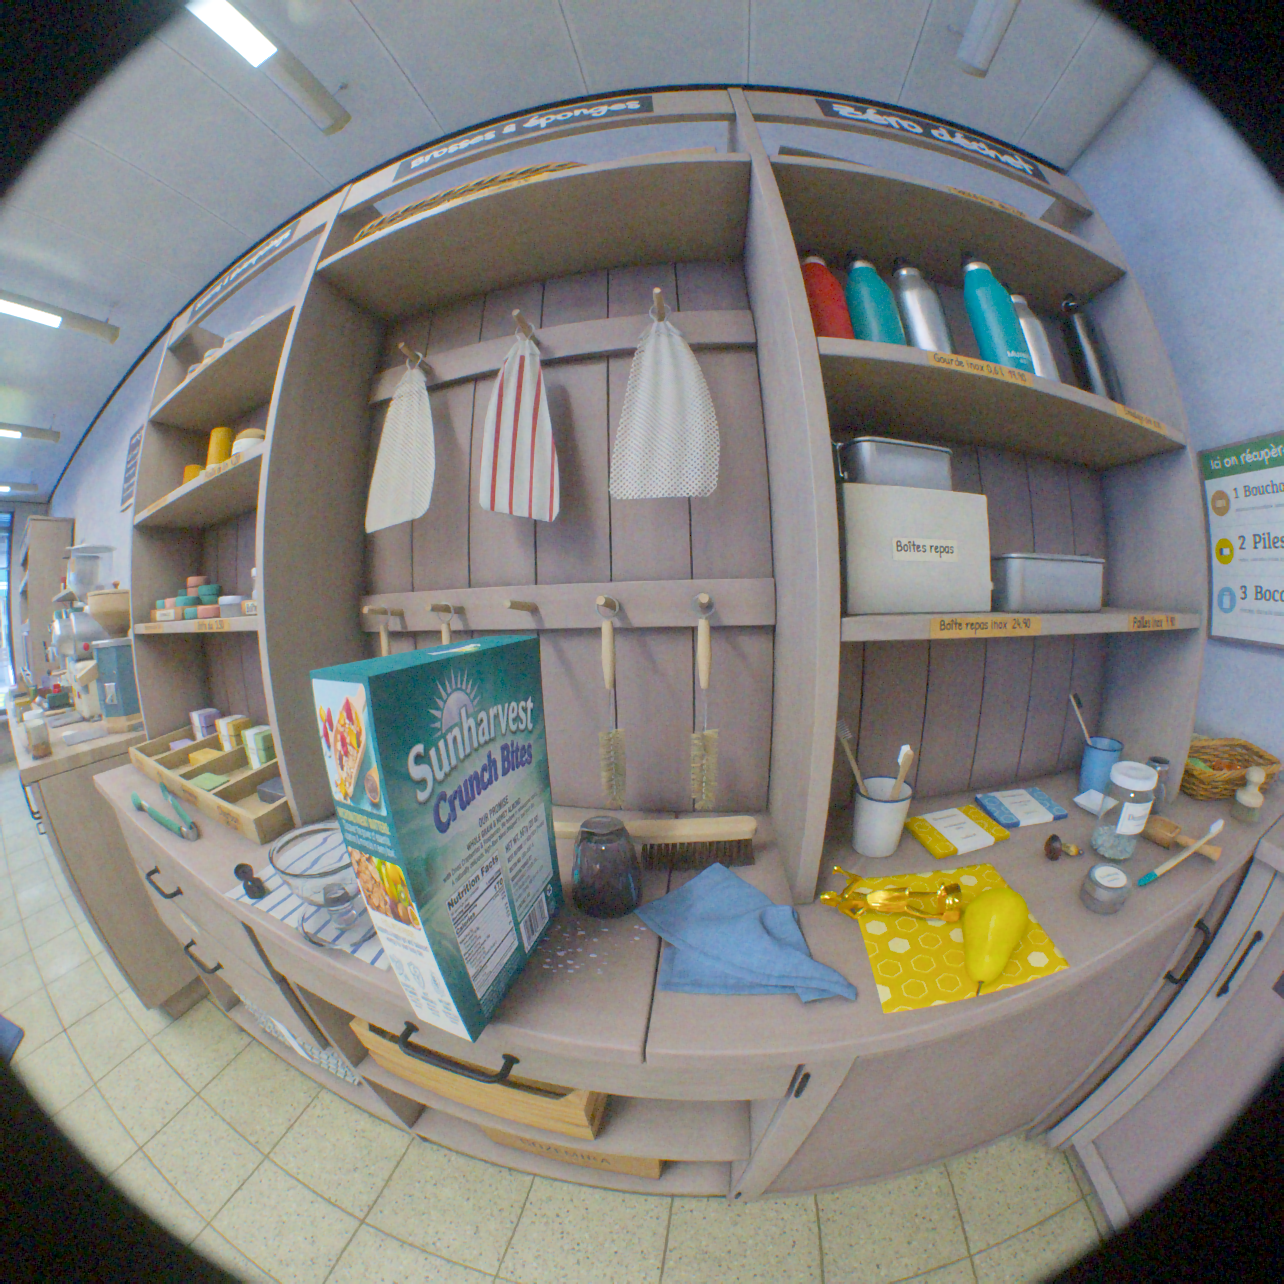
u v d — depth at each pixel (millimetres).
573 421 591
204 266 627
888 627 354
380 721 192
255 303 709
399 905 201
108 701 559
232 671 739
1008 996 181
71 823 327
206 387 509
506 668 324
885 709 567
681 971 301
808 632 392
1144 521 382
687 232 472
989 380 318
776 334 409
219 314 738
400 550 644
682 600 575
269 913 288
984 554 380
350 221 426
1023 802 459
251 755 602
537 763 369
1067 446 420
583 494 598
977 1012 183
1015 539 516
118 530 894
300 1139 261
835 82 398
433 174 379
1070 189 220
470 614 616
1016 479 506
